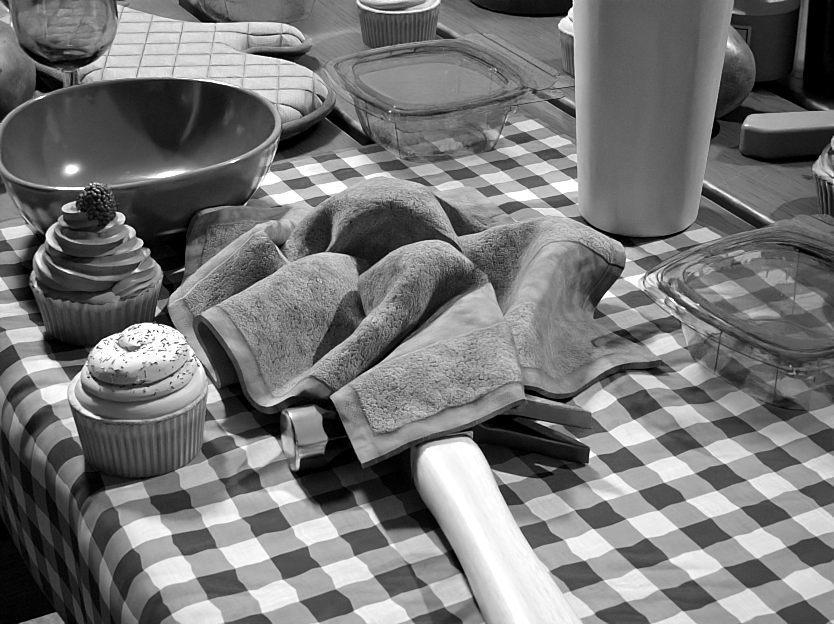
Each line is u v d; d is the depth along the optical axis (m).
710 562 0.682
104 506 0.715
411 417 0.718
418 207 0.832
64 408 0.783
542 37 1.254
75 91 0.986
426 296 0.777
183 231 0.904
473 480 0.689
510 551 0.647
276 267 0.823
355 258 0.840
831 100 1.140
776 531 0.701
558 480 0.734
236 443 0.756
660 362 0.817
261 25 1.194
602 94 0.909
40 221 0.878
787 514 0.711
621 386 0.793
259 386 0.771
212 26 1.192
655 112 0.903
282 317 0.788
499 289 0.859
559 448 0.745
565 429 0.771
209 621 0.645
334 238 0.847
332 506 0.717
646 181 0.926
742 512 0.713
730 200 1.001
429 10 1.215
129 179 0.989
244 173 0.901
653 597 0.662
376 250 0.854
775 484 0.731
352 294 0.820
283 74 1.106
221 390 0.801
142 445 0.724
